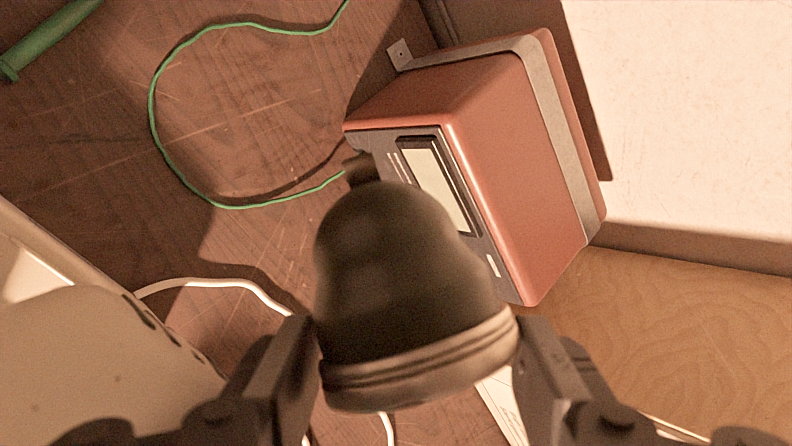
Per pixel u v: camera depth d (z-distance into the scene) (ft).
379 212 0.349
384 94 1.509
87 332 0.351
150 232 1.248
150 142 1.222
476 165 1.220
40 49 1.038
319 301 0.365
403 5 1.624
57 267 1.004
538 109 1.332
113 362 0.342
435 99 1.253
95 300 0.382
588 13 1.367
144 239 1.241
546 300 1.837
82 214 1.154
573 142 1.447
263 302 1.456
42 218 1.109
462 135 1.179
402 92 1.437
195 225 1.312
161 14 1.201
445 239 0.359
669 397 1.350
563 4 1.399
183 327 1.326
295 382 0.342
